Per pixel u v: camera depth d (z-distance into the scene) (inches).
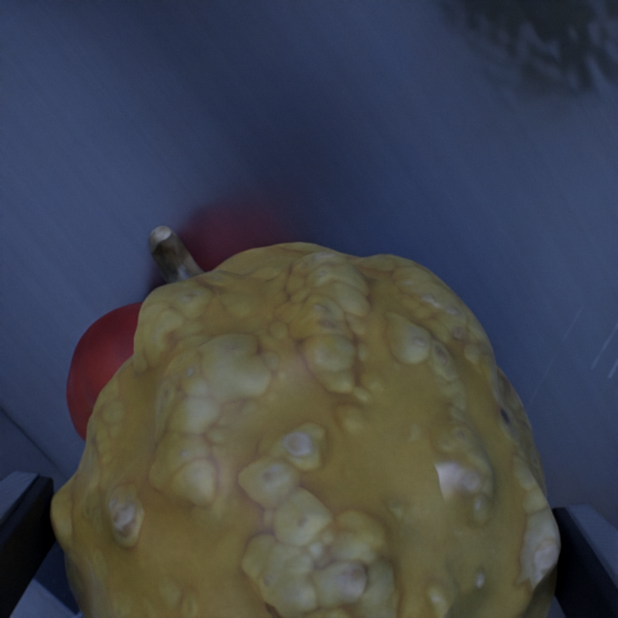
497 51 7.66
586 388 9.92
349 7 7.98
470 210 8.99
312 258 3.56
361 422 3.02
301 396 3.07
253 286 3.70
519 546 3.02
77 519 3.47
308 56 8.54
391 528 2.76
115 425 3.52
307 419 2.99
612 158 7.86
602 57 7.22
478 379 3.36
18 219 12.17
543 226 8.73
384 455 2.97
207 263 11.15
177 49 9.11
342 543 2.66
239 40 8.73
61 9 9.32
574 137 7.90
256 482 2.84
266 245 10.53
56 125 10.61
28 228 12.21
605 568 3.17
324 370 3.11
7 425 16.32
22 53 10.01
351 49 8.29
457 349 3.39
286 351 3.17
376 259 3.96
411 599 2.70
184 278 4.72
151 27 9.04
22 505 3.46
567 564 3.45
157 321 3.47
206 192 10.35
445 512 2.88
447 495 2.89
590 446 10.51
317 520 2.73
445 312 3.50
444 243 9.42
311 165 9.46
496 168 8.52
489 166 8.54
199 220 10.70
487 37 7.61
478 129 8.31
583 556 3.28
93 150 10.64
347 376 3.12
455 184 8.86
